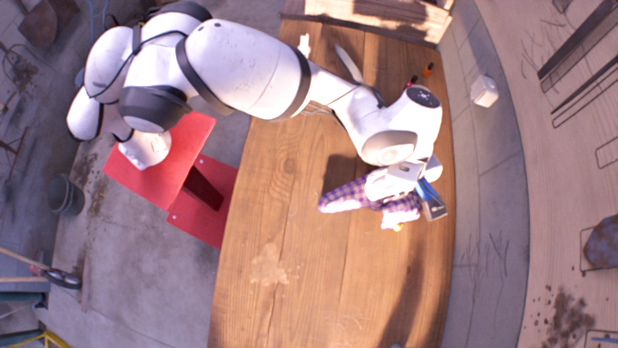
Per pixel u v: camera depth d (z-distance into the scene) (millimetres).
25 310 1076
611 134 211
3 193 825
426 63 963
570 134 316
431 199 519
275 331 624
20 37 735
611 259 168
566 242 294
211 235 1521
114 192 1559
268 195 747
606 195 217
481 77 614
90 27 1388
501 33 536
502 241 517
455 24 858
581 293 222
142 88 289
